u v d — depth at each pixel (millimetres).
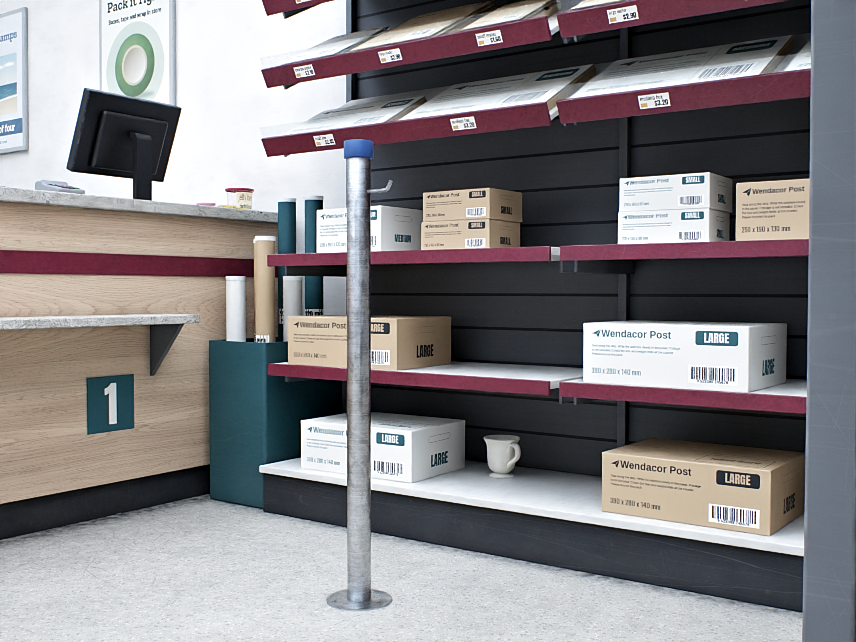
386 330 2590
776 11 2341
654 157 2536
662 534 2094
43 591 2071
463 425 2773
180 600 2016
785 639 1791
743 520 2032
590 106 2175
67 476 2633
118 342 2761
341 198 3197
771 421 2376
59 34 4096
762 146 2371
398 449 2576
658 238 2191
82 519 2697
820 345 556
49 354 2581
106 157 3022
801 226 1992
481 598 2035
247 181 3453
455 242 2516
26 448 2530
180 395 2950
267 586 2114
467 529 2410
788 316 2346
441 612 1945
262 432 2852
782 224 2015
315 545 2457
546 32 2243
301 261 2725
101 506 2748
